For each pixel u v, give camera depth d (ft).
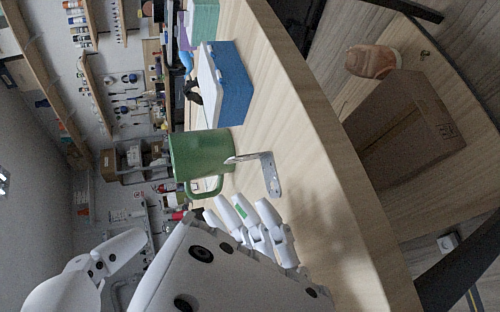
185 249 0.237
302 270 0.569
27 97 7.598
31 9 5.115
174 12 5.656
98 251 0.304
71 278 0.225
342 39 4.231
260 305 0.214
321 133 0.613
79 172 12.232
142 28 7.353
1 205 5.497
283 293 0.258
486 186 1.806
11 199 6.103
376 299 0.465
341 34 4.224
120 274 10.454
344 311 0.578
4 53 5.065
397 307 0.435
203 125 2.008
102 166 11.372
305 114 0.637
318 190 0.633
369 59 2.332
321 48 4.843
